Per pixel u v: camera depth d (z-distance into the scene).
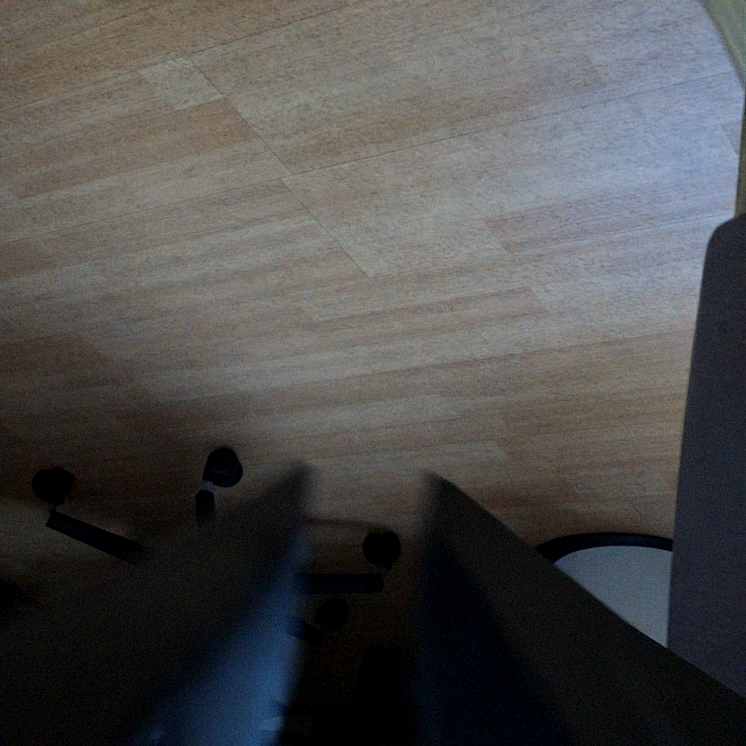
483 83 1.357
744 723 0.084
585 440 1.915
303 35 1.349
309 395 1.958
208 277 1.749
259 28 1.353
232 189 1.583
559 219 1.514
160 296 1.810
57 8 1.384
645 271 1.563
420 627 0.126
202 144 1.524
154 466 2.261
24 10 1.396
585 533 2.163
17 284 1.855
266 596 0.108
